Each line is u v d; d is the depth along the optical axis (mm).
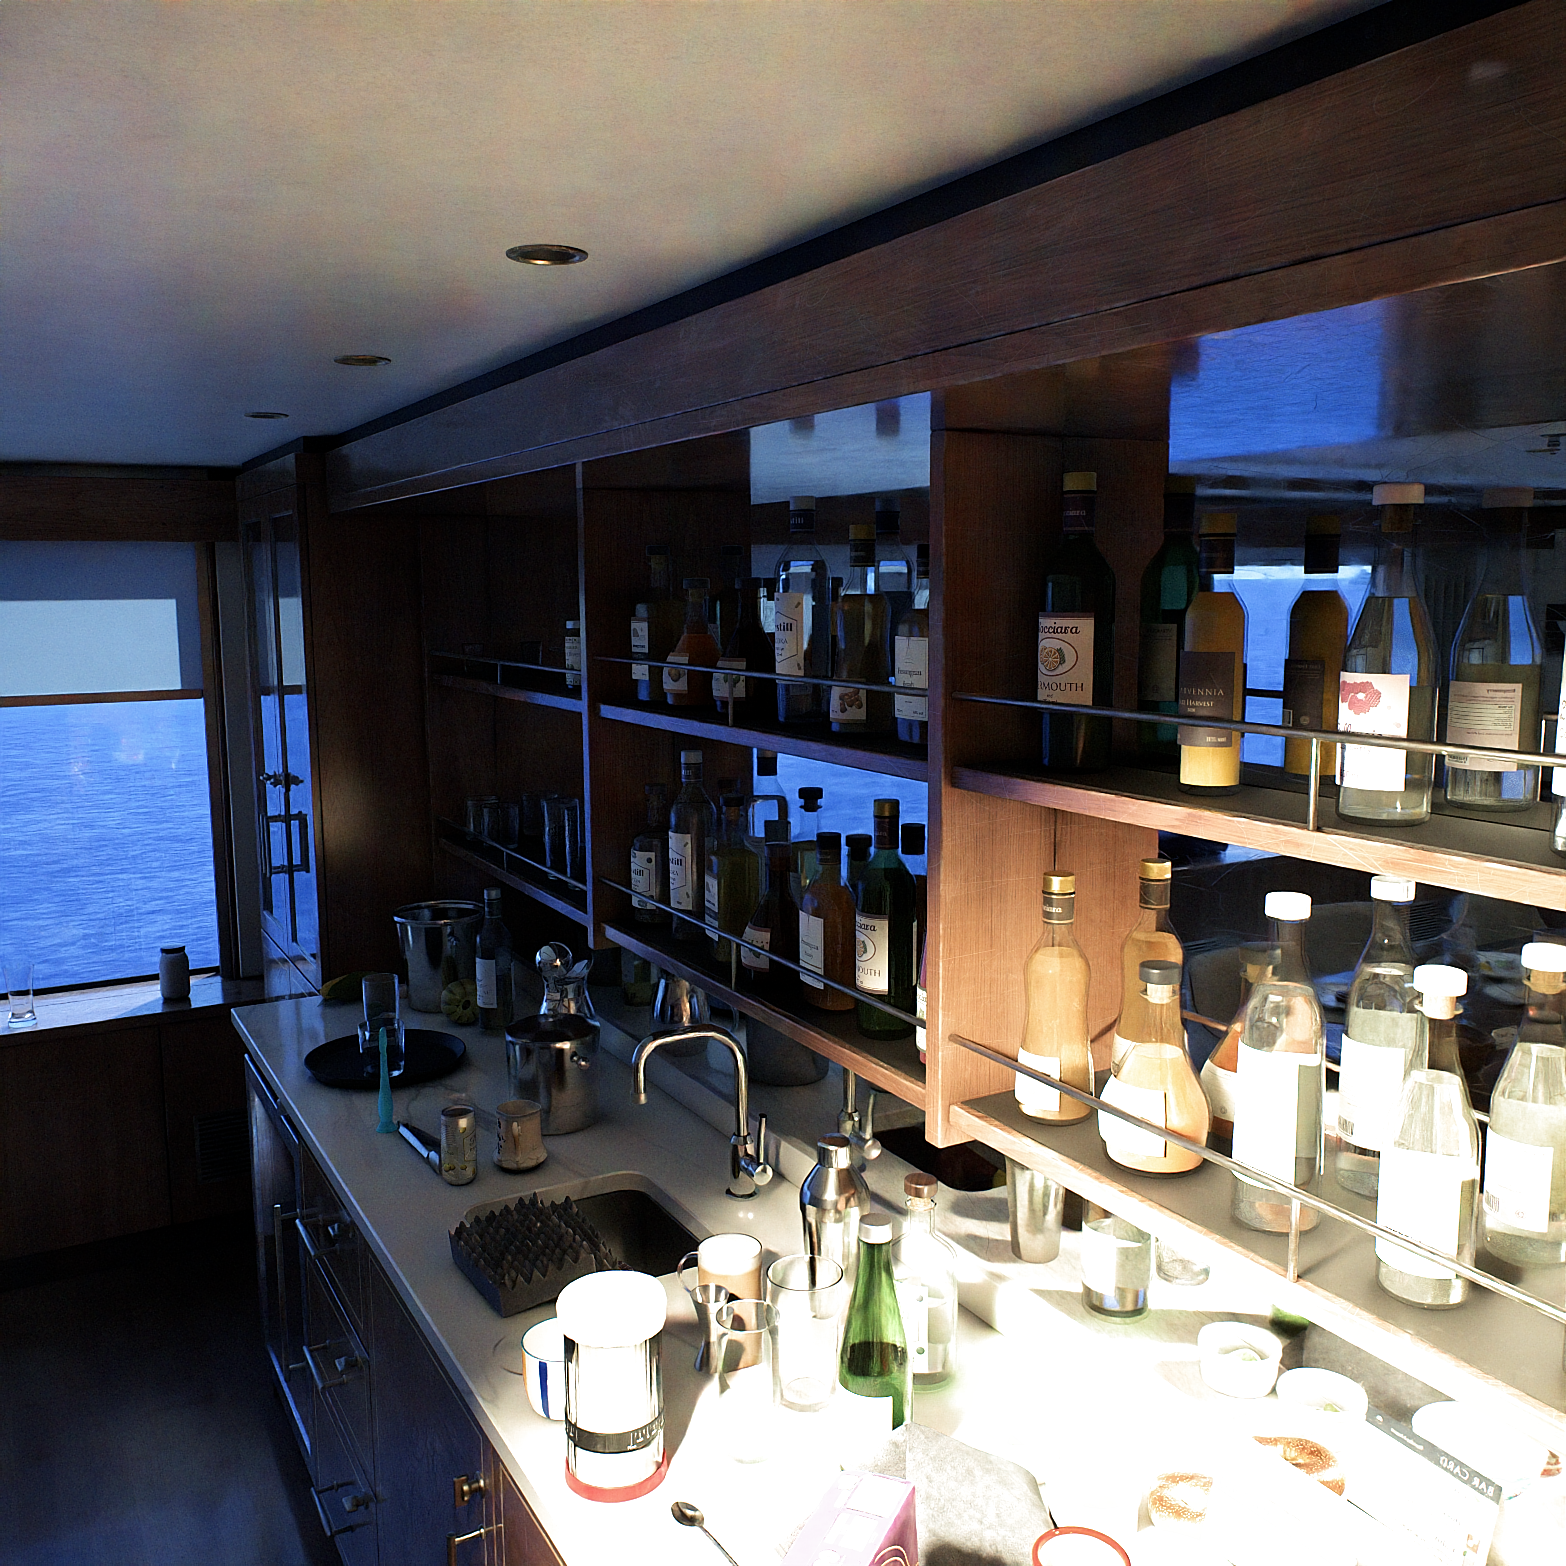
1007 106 978
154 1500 2910
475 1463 1731
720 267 1471
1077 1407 1597
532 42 855
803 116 995
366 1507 2322
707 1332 1675
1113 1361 1579
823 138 1045
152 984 4115
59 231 1299
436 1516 1922
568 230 1311
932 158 1097
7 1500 2914
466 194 1187
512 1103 2292
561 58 881
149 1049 3853
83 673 3920
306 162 1093
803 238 1349
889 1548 1063
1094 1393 1608
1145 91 950
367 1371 2244
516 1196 2167
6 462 3685
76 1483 2967
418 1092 2605
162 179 1136
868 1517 1082
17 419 2746
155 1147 3890
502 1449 1556
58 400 2472
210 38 844
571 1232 1904
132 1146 3861
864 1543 1053
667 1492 1454
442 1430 1859
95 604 3914
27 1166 3741
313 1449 2733
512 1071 2406
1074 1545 1214
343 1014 3082
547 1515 1435
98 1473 3000
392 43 854
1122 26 838
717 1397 1622
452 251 1390
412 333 1842
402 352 1992
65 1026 3736
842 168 1121
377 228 1298
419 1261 1954
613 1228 2251
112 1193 3850
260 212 1239
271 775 3562
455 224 1286
